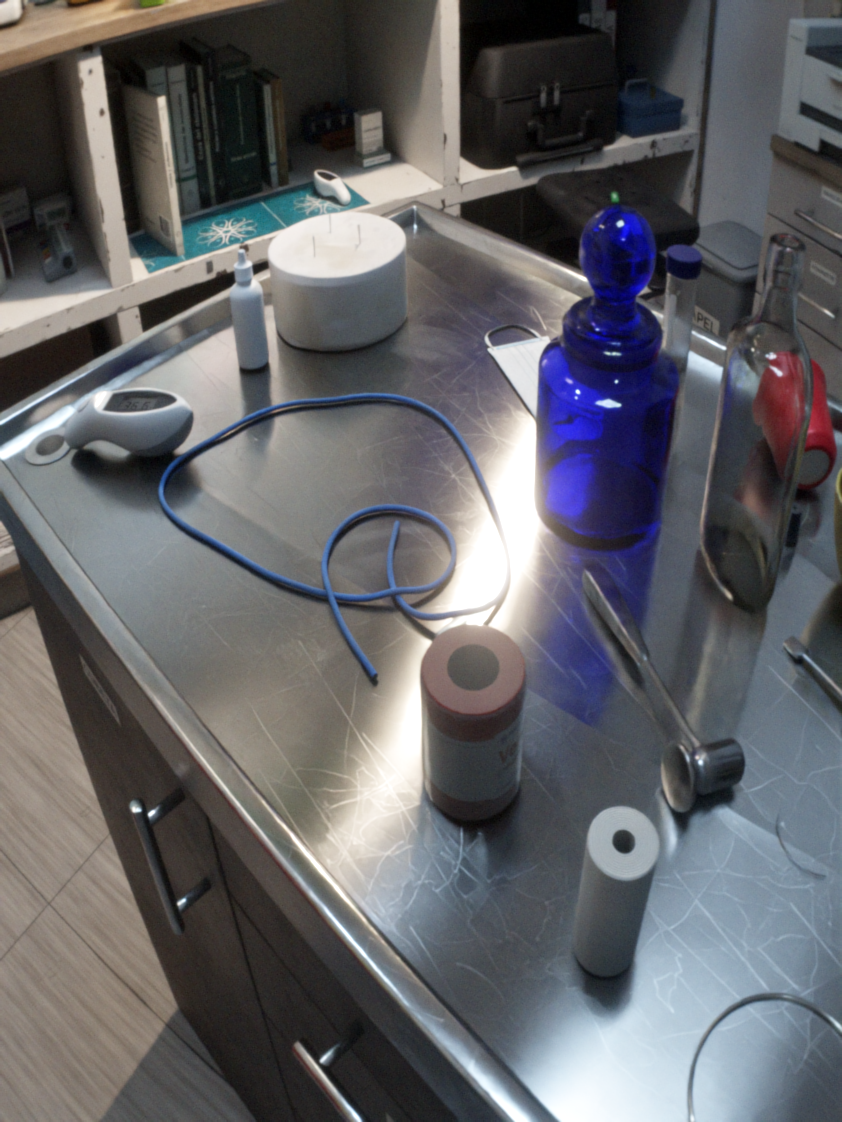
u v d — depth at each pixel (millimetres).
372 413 802
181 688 582
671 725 546
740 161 2332
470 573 650
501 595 626
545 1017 422
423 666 481
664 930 451
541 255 992
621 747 535
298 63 2283
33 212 2009
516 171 2151
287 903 491
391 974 425
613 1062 403
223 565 665
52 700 1803
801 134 1676
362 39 2222
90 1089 1239
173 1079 1259
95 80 1537
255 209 2010
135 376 869
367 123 2130
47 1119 1200
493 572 650
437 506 705
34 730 1745
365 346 888
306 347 885
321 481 733
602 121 2230
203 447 775
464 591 637
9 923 1436
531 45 2046
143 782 766
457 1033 403
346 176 2141
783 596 622
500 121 2075
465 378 838
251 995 785
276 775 532
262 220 1958
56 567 646
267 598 638
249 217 1976
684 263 737
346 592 640
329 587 629
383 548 672
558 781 522
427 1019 409
